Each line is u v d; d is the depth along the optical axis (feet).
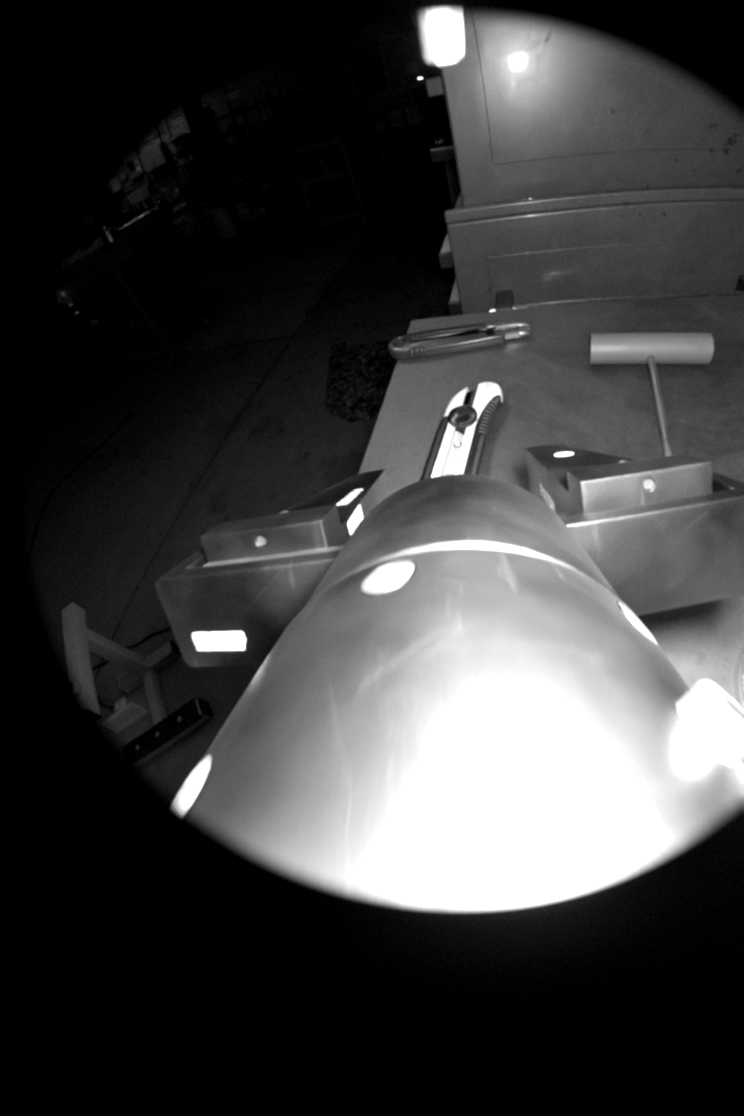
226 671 3.640
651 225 1.539
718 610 0.649
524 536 0.176
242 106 27.413
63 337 8.362
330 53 16.634
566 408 1.048
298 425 6.041
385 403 1.196
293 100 27.247
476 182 1.635
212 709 3.399
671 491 0.315
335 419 5.979
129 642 3.984
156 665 3.651
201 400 7.112
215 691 3.515
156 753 3.111
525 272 1.761
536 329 1.326
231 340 8.618
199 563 0.326
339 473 5.196
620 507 0.318
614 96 1.316
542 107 1.385
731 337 1.135
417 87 17.742
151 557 4.773
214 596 0.293
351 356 7.083
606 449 0.932
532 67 1.278
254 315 9.321
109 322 9.180
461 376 1.222
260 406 6.586
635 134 1.410
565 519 0.294
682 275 1.674
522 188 1.634
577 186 1.600
